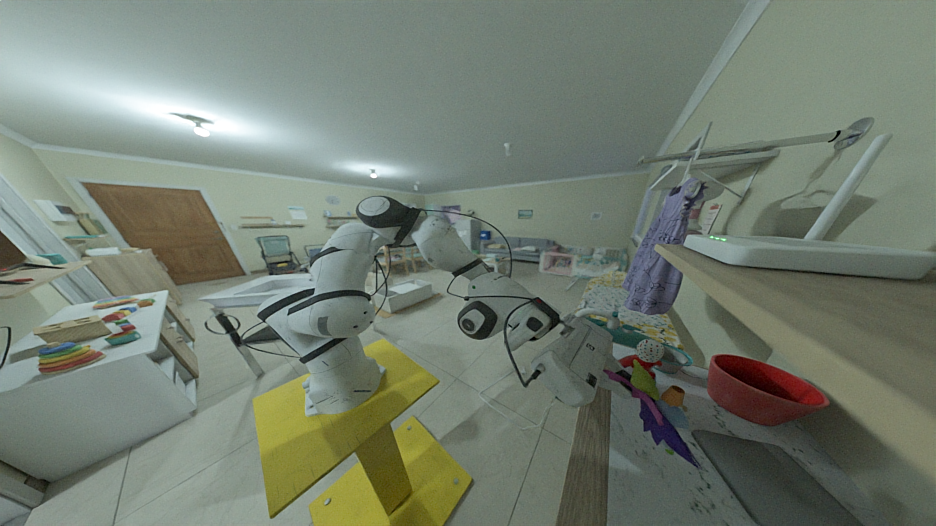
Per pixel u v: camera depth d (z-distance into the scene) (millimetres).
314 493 774
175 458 889
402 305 2350
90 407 835
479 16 859
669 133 2026
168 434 989
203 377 1347
